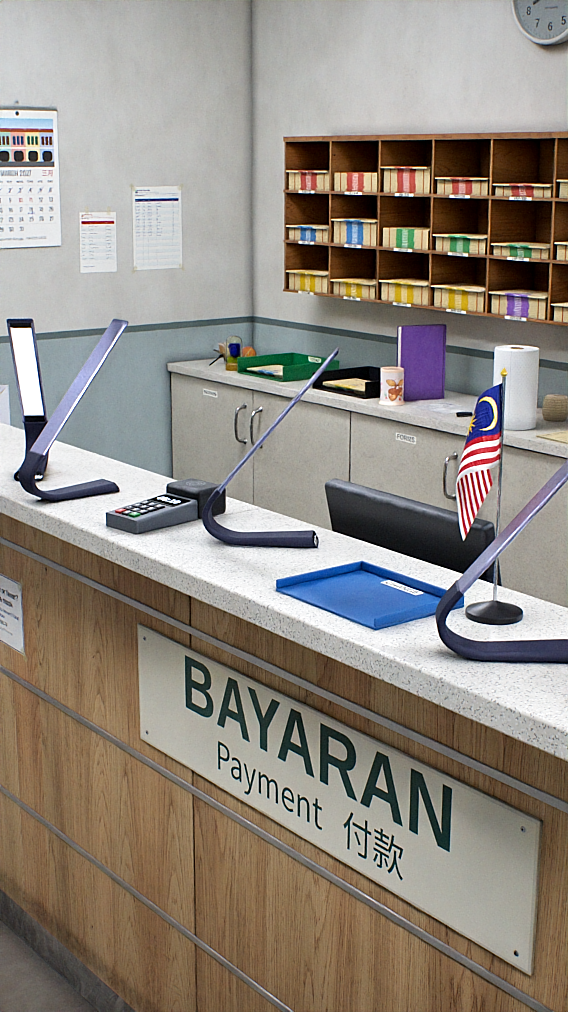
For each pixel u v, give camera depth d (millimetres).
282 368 4905
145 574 1991
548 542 3782
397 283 4359
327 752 1953
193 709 2228
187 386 5104
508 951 1711
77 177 4793
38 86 4636
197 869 2308
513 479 3852
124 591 2363
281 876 2107
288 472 4685
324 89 4830
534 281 4171
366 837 1909
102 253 4912
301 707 1988
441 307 4234
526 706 1432
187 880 2340
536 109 4081
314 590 1805
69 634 2554
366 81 4652
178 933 2394
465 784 1731
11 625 2749
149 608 2298
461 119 4330
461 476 1636
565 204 3835
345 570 1880
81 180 4805
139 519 2088
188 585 1902
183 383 5122
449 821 1764
